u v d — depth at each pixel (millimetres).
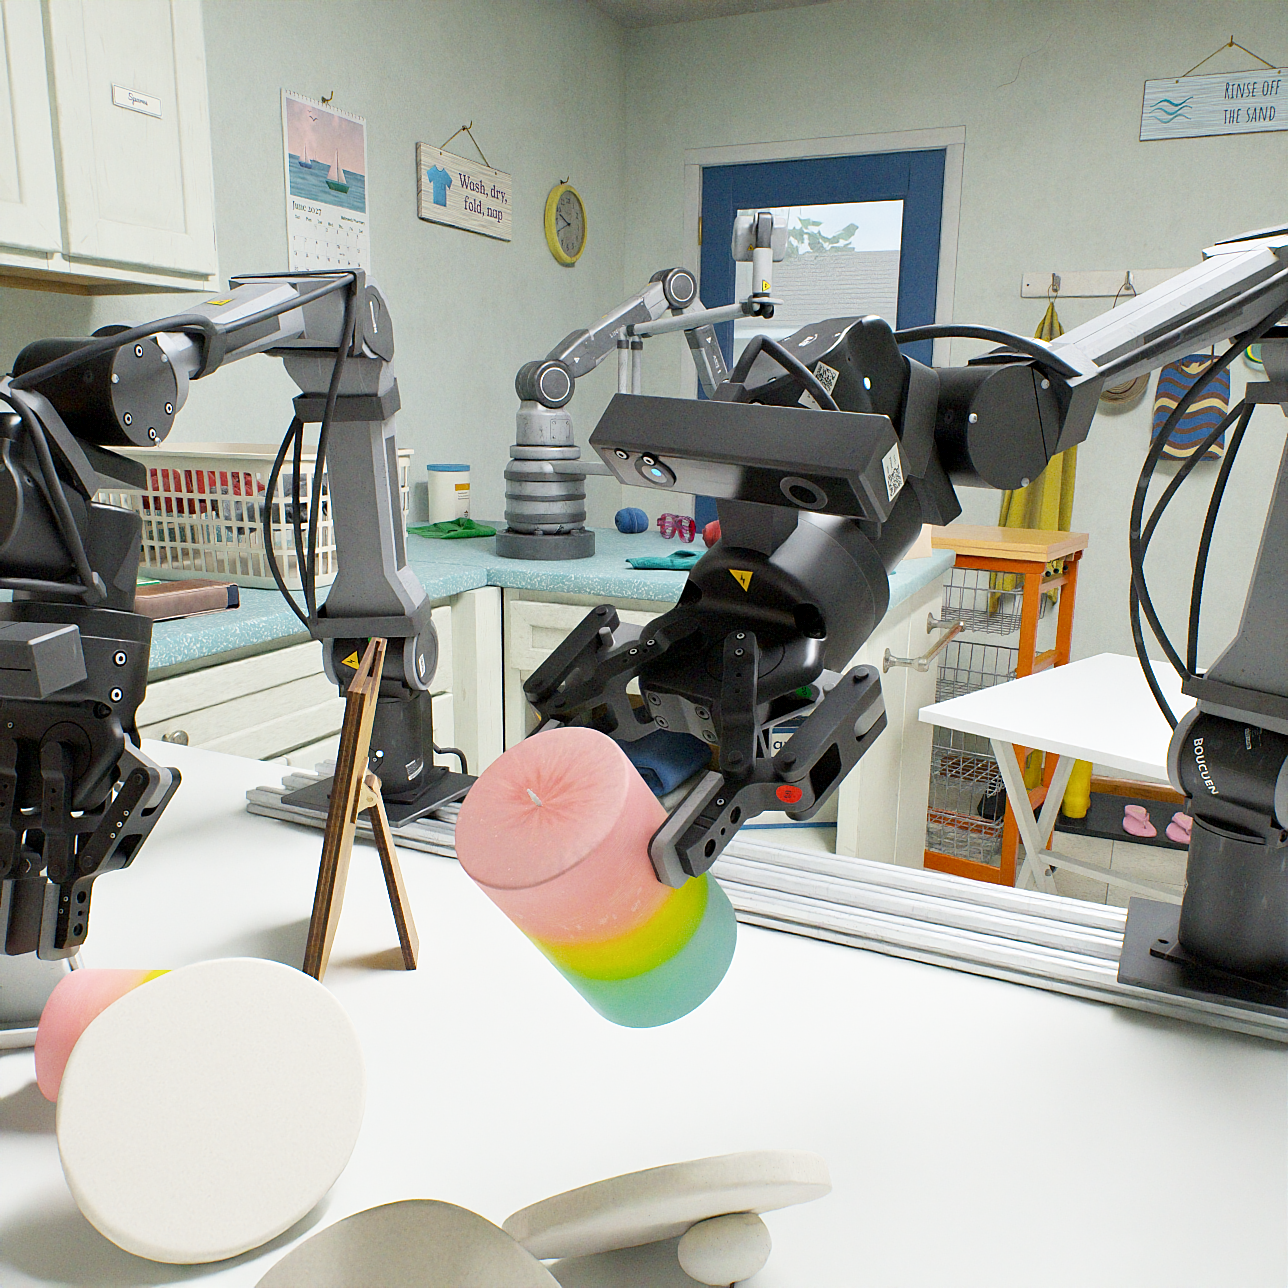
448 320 3013
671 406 436
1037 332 3330
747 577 442
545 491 2227
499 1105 588
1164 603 3417
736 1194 401
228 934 773
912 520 492
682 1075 617
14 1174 530
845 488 388
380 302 831
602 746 385
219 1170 487
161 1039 507
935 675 2545
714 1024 669
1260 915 671
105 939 763
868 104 3503
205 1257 469
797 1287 469
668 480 443
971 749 3741
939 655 3728
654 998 405
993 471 501
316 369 854
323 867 645
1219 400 3173
